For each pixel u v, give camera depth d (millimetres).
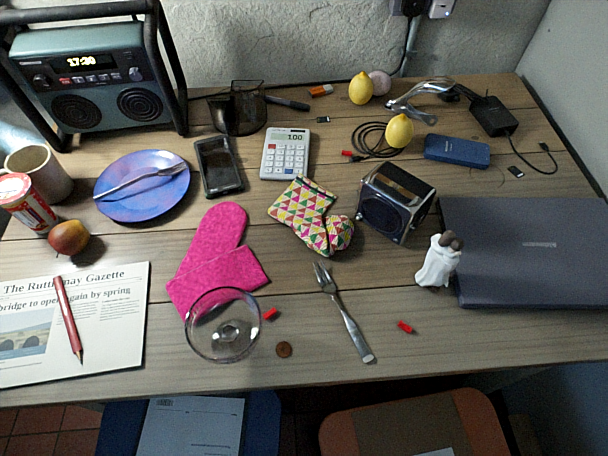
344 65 1009
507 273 641
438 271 590
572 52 846
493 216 709
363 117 903
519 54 1019
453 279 655
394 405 810
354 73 1031
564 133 885
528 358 582
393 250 694
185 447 767
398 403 812
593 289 623
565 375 932
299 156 809
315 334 606
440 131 874
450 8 830
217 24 893
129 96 775
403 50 925
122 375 571
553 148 841
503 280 633
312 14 890
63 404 561
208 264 662
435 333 606
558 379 958
